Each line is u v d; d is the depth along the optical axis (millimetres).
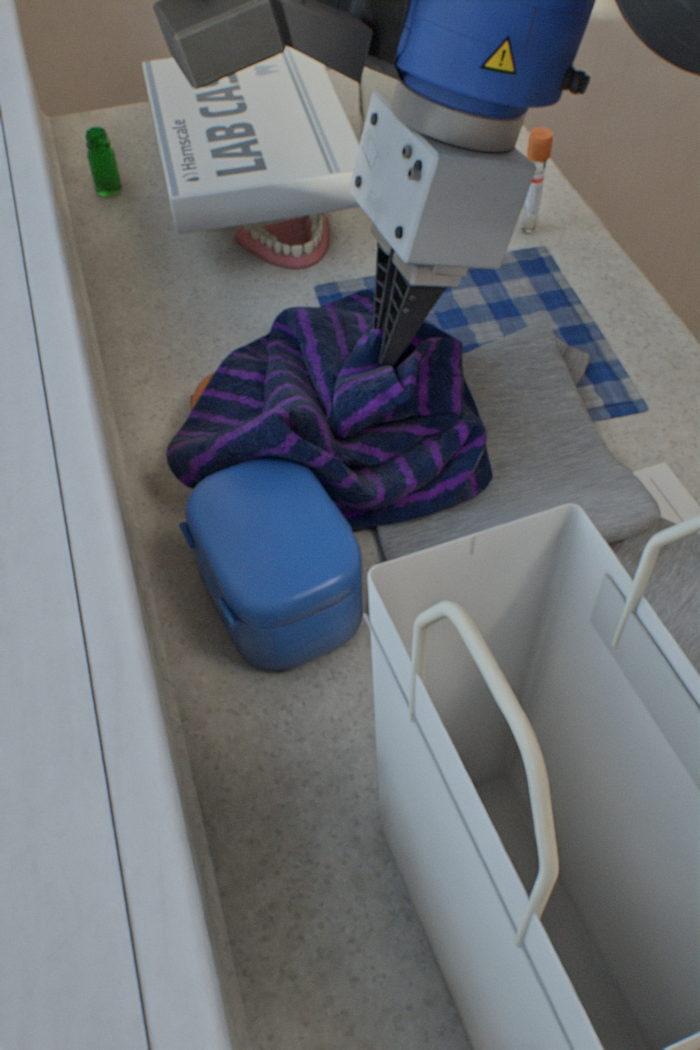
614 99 1308
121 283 721
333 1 432
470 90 418
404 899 437
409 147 451
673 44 330
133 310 701
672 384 641
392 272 520
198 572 553
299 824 460
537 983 257
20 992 293
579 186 1400
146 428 626
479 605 345
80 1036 285
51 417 448
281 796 469
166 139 704
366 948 424
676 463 597
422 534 557
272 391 563
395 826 409
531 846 450
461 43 408
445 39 409
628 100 1315
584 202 774
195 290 714
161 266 733
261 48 394
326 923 431
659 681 297
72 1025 287
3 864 317
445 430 567
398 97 453
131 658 365
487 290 705
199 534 493
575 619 346
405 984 415
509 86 418
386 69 439
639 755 328
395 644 295
